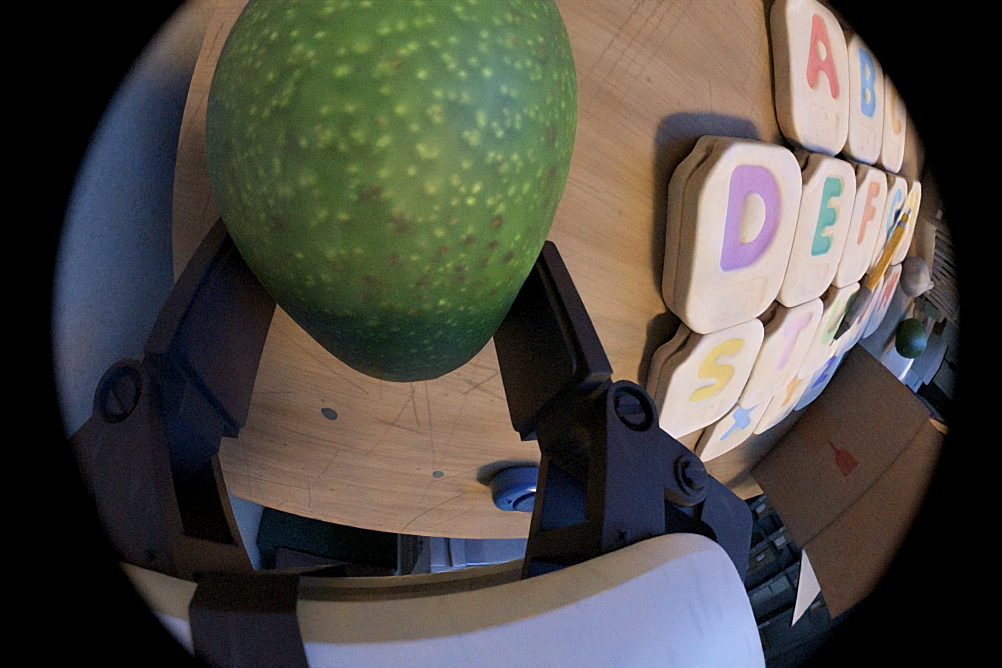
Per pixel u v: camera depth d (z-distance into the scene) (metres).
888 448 0.152
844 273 0.123
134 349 0.167
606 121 0.087
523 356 0.072
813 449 0.243
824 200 0.095
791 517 0.237
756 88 0.081
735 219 0.095
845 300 0.138
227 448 0.135
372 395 0.130
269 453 0.142
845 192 0.092
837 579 0.138
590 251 0.112
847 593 0.116
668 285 0.120
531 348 0.068
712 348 0.128
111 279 0.124
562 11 0.065
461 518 0.209
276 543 0.591
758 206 0.091
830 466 0.215
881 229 0.110
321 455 0.147
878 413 0.176
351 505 0.180
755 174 0.085
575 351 0.055
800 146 0.089
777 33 0.062
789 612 1.394
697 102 0.085
